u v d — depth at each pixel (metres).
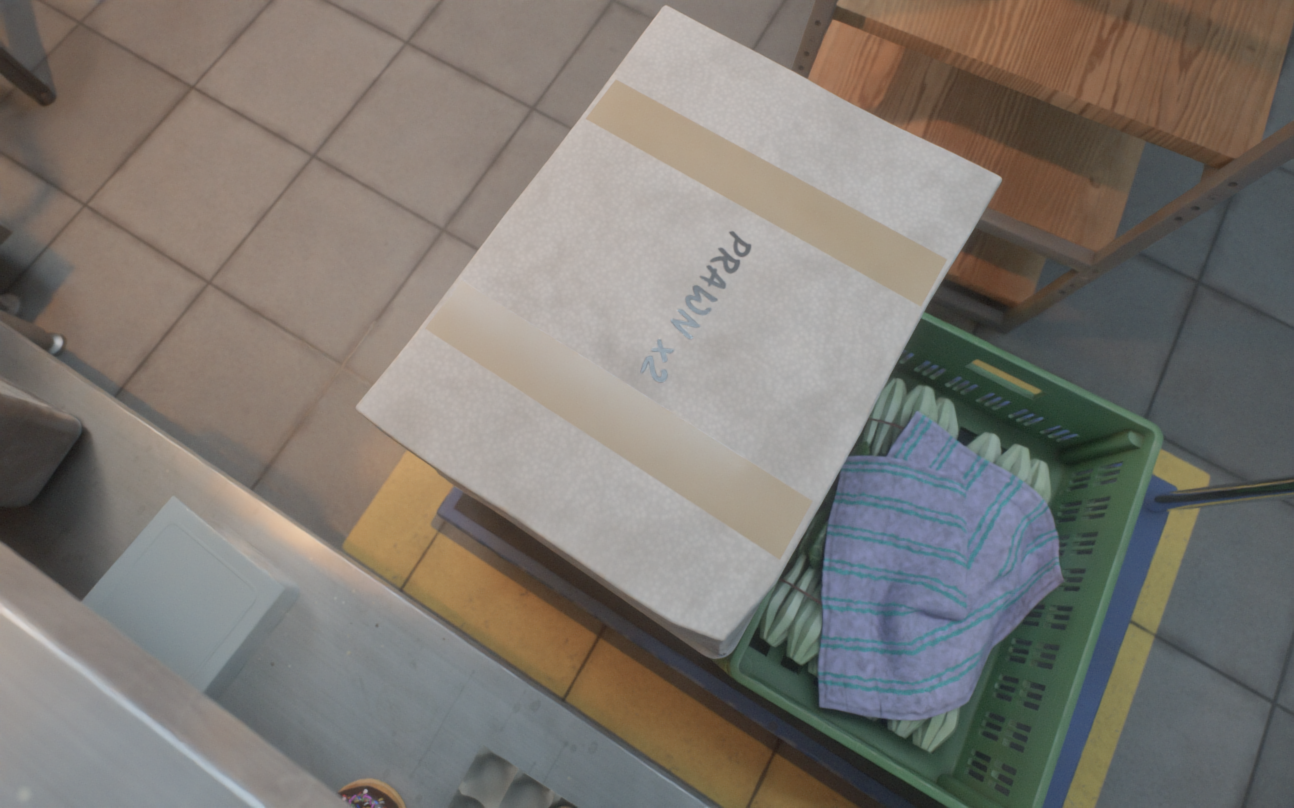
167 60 1.365
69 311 1.213
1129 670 1.029
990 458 0.886
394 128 1.315
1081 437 0.884
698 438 0.516
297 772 0.272
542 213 0.573
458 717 0.816
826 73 1.037
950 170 0.581
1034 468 0.896
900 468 0.864
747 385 0.528
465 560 1.085
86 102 1.339
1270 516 1.092
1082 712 0.864
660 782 0.794
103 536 0.881
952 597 0.803
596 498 0.505
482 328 0.543
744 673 0.738
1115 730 1.007
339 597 0.856
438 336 0.542
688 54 0.617
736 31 1.372
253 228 1.256
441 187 1.277
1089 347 1.175
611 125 0.596
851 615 0.826
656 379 0.530
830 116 0.597
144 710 0.252
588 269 0.558
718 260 0.558
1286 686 1.021
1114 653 0.883
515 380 0.531
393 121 1.319
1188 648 1.037
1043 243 0.951
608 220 0.570
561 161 0.587
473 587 1.073
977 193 0.574
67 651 0.258
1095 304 1.198
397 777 0.799
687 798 0.789
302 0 1.405
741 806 0.983
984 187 0.576
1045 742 0.711
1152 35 0.785
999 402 0.913
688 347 0.538
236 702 0.823
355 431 1.146
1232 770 0.990
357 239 1.248
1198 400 1.147
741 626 0.497
